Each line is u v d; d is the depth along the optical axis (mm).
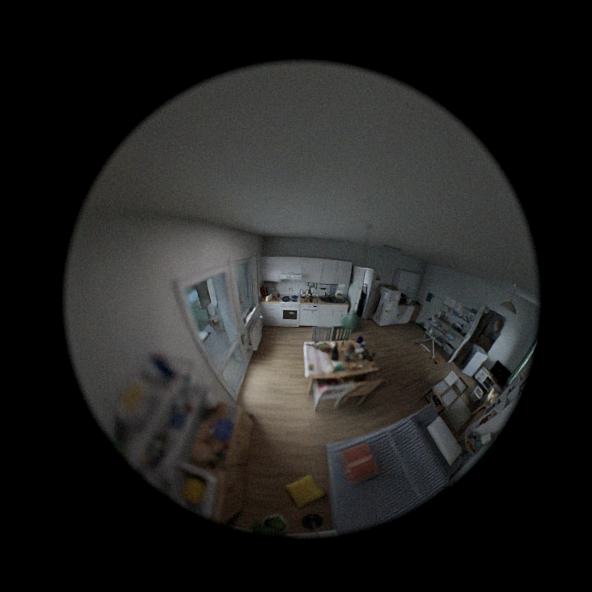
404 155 141
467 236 338
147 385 259
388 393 1707
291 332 3638
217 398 1105
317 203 756
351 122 96
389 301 3592
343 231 1782
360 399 1711
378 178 317
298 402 1723
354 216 936
